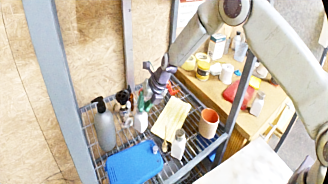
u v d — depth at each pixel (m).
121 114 0.657
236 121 0.723
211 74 0.994
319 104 0.235
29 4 0.145
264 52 0.284
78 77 0.731
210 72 1.001
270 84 0.957
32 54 0.574
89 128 0.888
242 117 0.743
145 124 0.706
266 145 0.685
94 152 0.986
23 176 0.749
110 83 0.848
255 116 0.751
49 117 0.721
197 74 0.946
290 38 0.246
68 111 0.223
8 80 0.550
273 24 0.258
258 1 0.264
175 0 0.826
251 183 0.563
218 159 0.818
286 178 0.571
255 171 0.597
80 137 0.254
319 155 0.246
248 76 0.573
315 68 0.229
